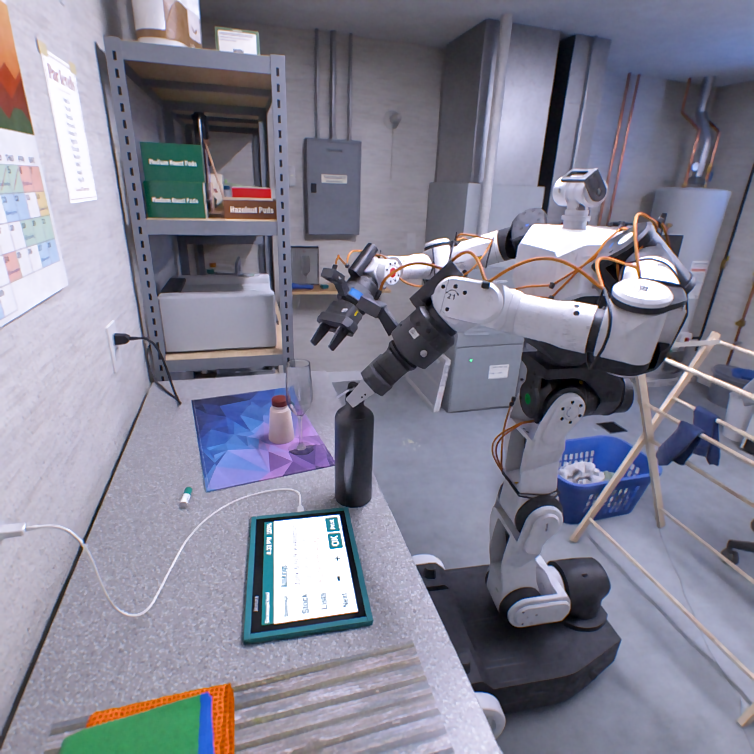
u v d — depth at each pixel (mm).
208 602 682
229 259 3156
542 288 1038
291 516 854
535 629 1487
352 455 851
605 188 967
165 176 1302
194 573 731
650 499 2437
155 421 1180
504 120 2695
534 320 685
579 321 654
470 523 2210
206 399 1305
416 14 2456
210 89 1581
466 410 3321
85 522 848
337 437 853
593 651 1421
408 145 3199
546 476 1259
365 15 2504
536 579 1545
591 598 1465
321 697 560
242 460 1030
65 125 886
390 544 811
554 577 1471
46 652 597
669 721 1396
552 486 1278
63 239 843
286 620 649
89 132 1035
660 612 1769
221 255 3132
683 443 1673
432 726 534
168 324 1457
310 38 2803
